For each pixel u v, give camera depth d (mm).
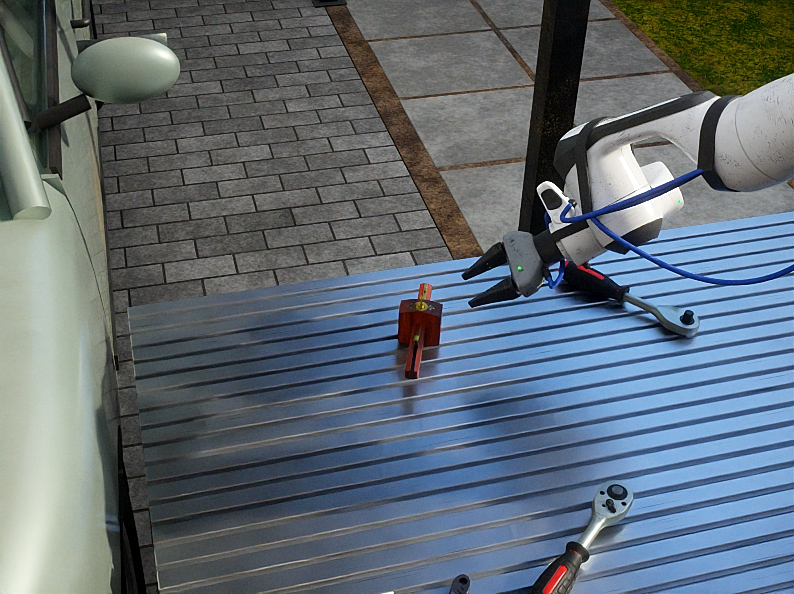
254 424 1496
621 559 1321
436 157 3465
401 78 3913
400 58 4047
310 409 1521
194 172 3368
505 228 3147
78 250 1567
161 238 3077
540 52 2149
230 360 1602
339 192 3291
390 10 4407
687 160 3483
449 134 3587
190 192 3273
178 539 1334
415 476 1435
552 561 1328
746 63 4077
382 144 3531
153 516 1360
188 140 3528
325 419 1506
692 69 4026
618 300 1714
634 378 1595
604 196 1389
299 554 1317
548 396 1553
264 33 4210
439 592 1277
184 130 3580
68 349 1349
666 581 1296
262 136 3558
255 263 2988
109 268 2063
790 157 1157
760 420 1522
